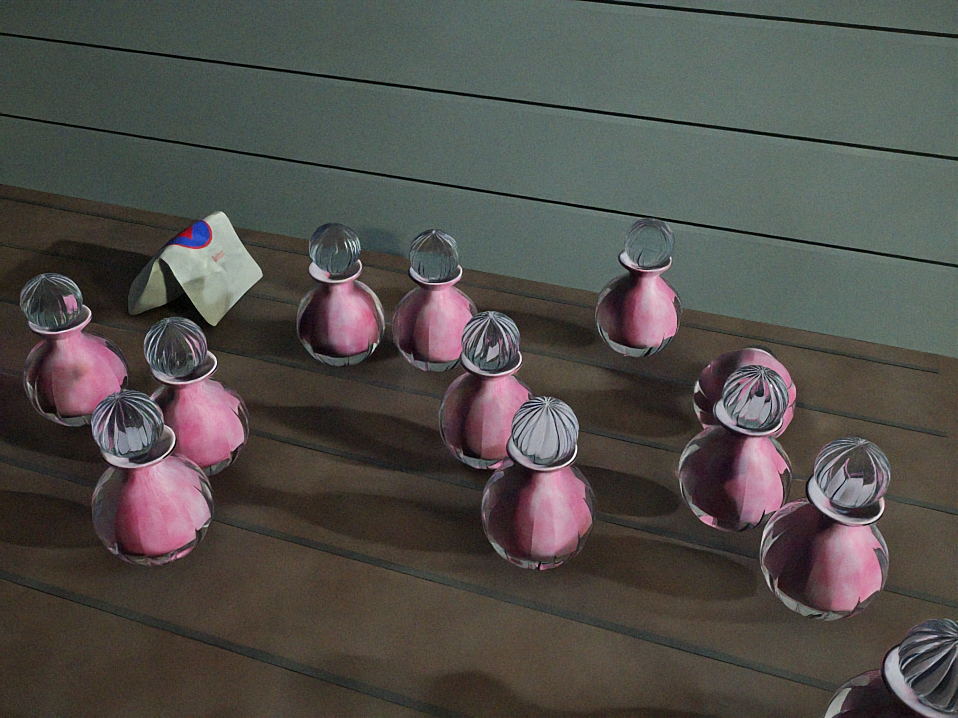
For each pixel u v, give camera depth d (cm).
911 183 80.4
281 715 50.5
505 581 58.5
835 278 87.7
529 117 88.5
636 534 62.1
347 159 98.0
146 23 96.5
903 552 61.1
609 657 53.9
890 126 78.3
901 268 85.0
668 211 89.4
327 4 88.7
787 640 55.1
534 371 77.3
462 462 67.7
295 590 57.6
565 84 85.5
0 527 61.7
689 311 85.5
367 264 91.7
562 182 91.3
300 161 100.1
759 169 84.1
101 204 101.9
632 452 69.0
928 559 60.6
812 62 77.4
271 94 96.4
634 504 64.4
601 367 77.9
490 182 93.9
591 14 81.1
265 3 90.7
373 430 70.6
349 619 55.9
